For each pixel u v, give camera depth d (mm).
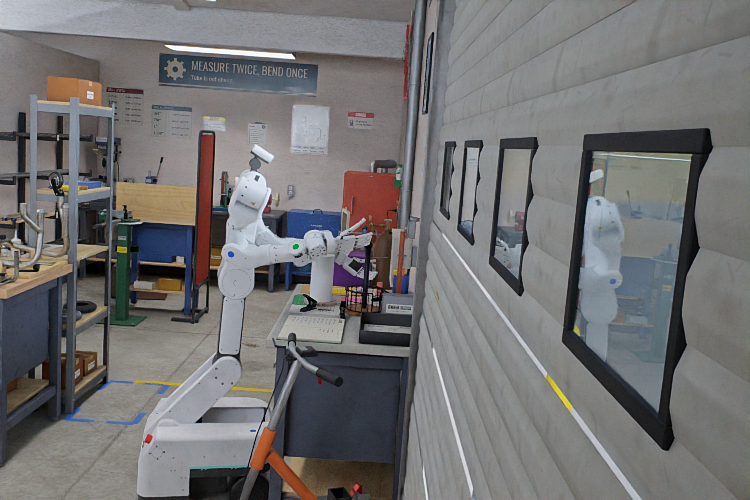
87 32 6534
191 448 3240
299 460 3430
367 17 6465
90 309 4658
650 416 577
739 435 443
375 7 6166
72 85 4233
